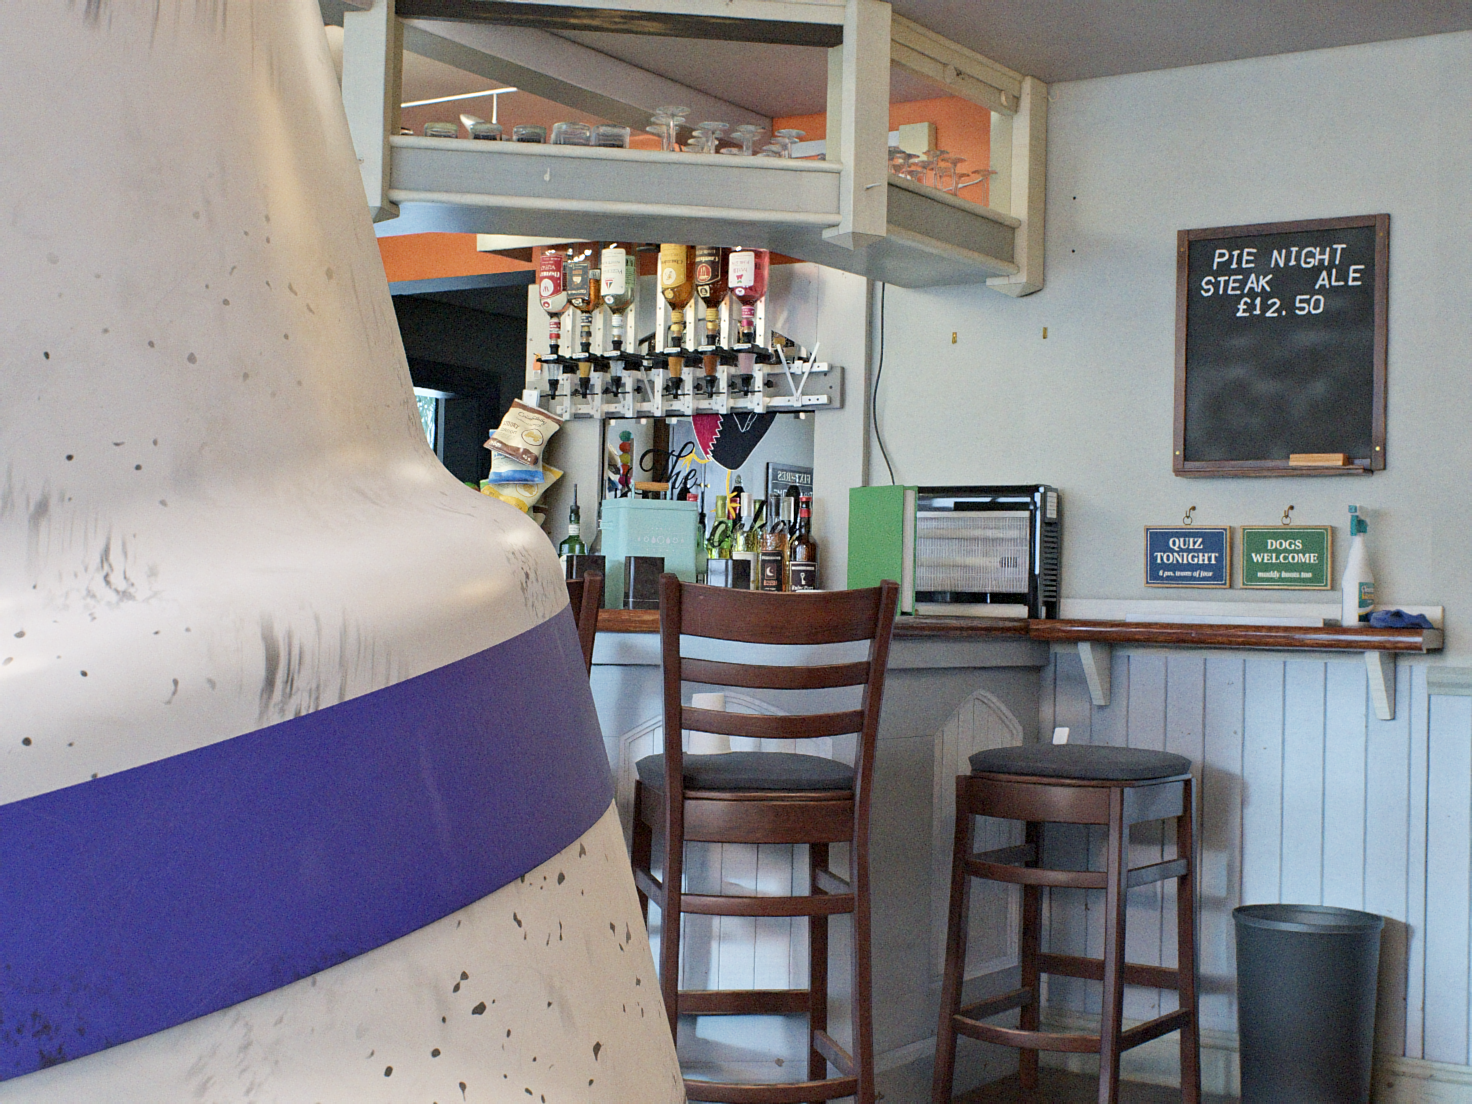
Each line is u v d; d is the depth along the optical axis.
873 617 3.843
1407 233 4.651
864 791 3.877
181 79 0.240
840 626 3.792
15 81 0.225
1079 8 4.503
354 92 4.305
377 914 0.229
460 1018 0.237
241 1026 0.219
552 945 0.252
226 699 0.220
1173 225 4.956
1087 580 5.044
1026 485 5.007
